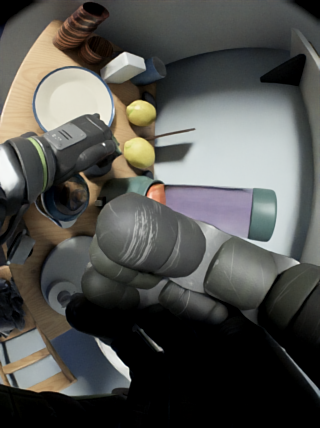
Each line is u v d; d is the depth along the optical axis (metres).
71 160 0.121
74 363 0.385
